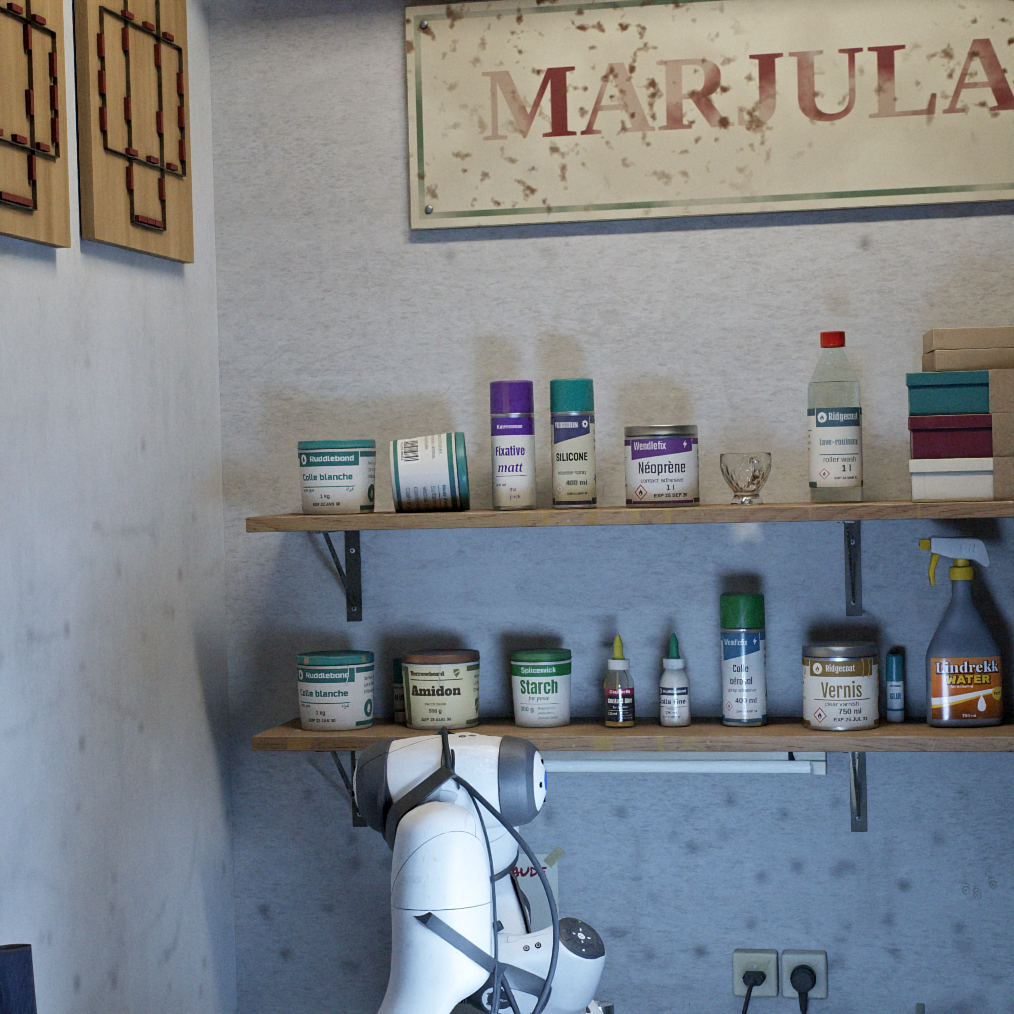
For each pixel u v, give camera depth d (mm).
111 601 2910
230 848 3366
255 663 3361
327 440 3154
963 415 2937
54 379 2740
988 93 3096
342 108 3309
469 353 3279
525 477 3130
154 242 3037
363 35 3299
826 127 3143
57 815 2721
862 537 3166
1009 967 3140
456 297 3280
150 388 3069
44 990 2672
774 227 3181
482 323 3273
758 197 3166
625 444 3103
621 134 3204
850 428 3027
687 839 3231
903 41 3118
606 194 3211
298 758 3351
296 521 3112
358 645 3326
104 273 2911
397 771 2391
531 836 3279
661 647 3231
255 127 3338
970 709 3013
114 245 2919
